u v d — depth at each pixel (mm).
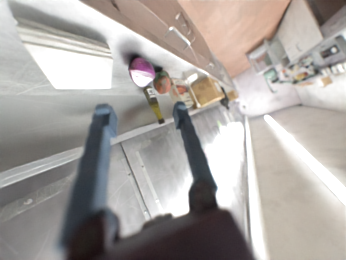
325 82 1949
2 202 149
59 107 236
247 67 4031
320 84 2096
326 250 677
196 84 632
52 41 124
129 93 383
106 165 84
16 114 190
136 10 247
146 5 302
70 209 54
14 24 106
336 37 1116
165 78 299
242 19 1365
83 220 53
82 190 61
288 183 1200
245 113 4743
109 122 102
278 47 2320
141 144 334
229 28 1428
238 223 51
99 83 217
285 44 1861
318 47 1319
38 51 121
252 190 1031
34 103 211
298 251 719
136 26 188
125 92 363
